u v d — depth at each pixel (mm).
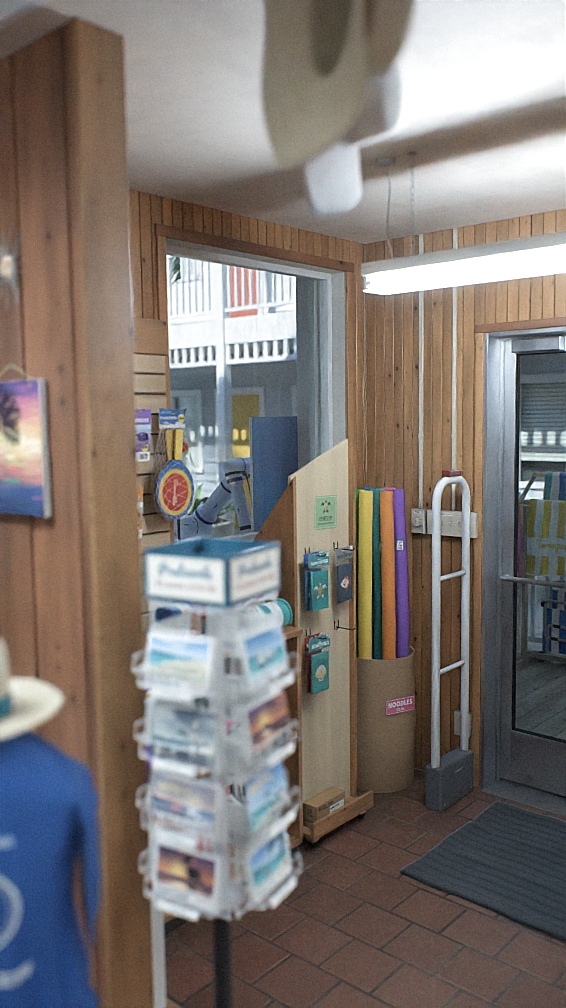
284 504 3429
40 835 1239
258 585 1724
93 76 1845
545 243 2456
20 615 2156
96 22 1834
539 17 1841
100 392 1905
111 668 1971
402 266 2776
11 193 2025
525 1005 2574
